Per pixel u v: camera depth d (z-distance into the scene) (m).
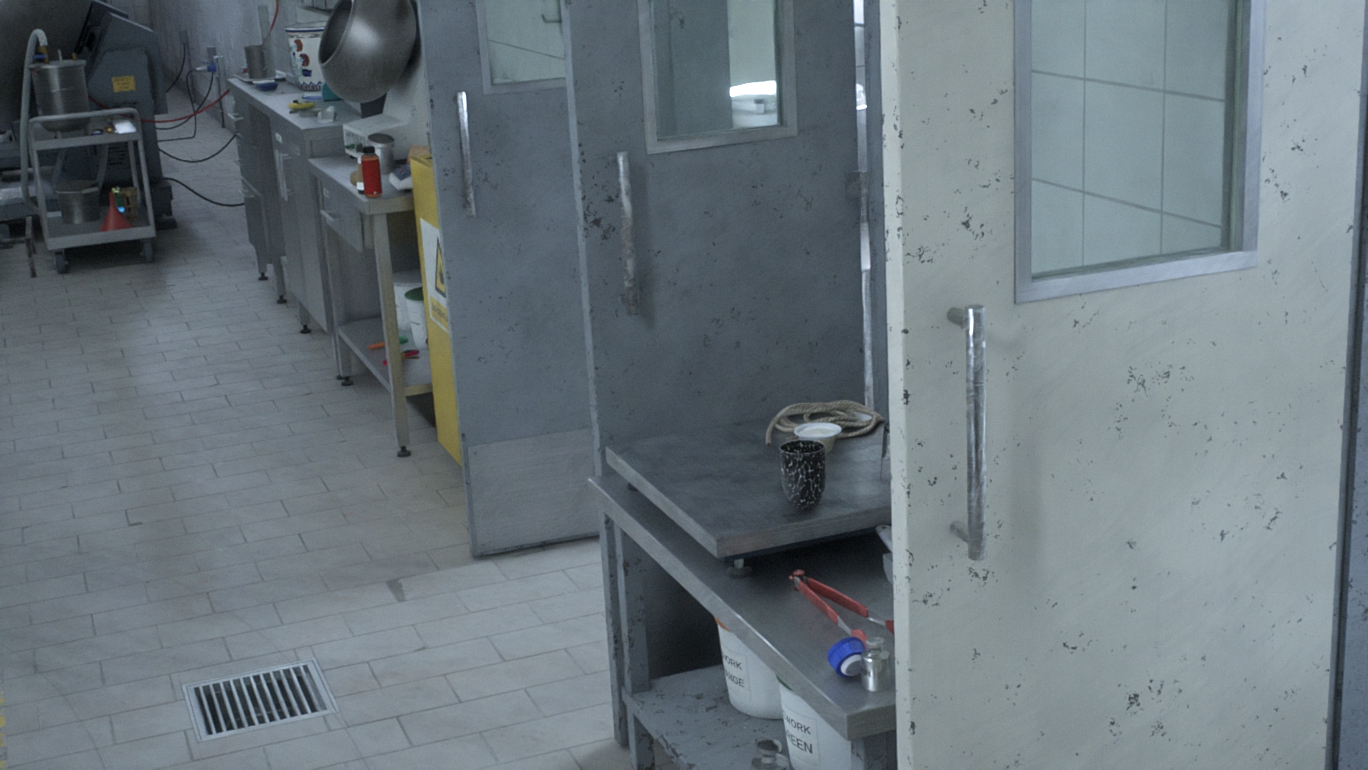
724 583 2.734
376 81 5.653
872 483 2.900
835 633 2.536
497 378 4.454
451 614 4.231
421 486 5.135
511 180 4.338
